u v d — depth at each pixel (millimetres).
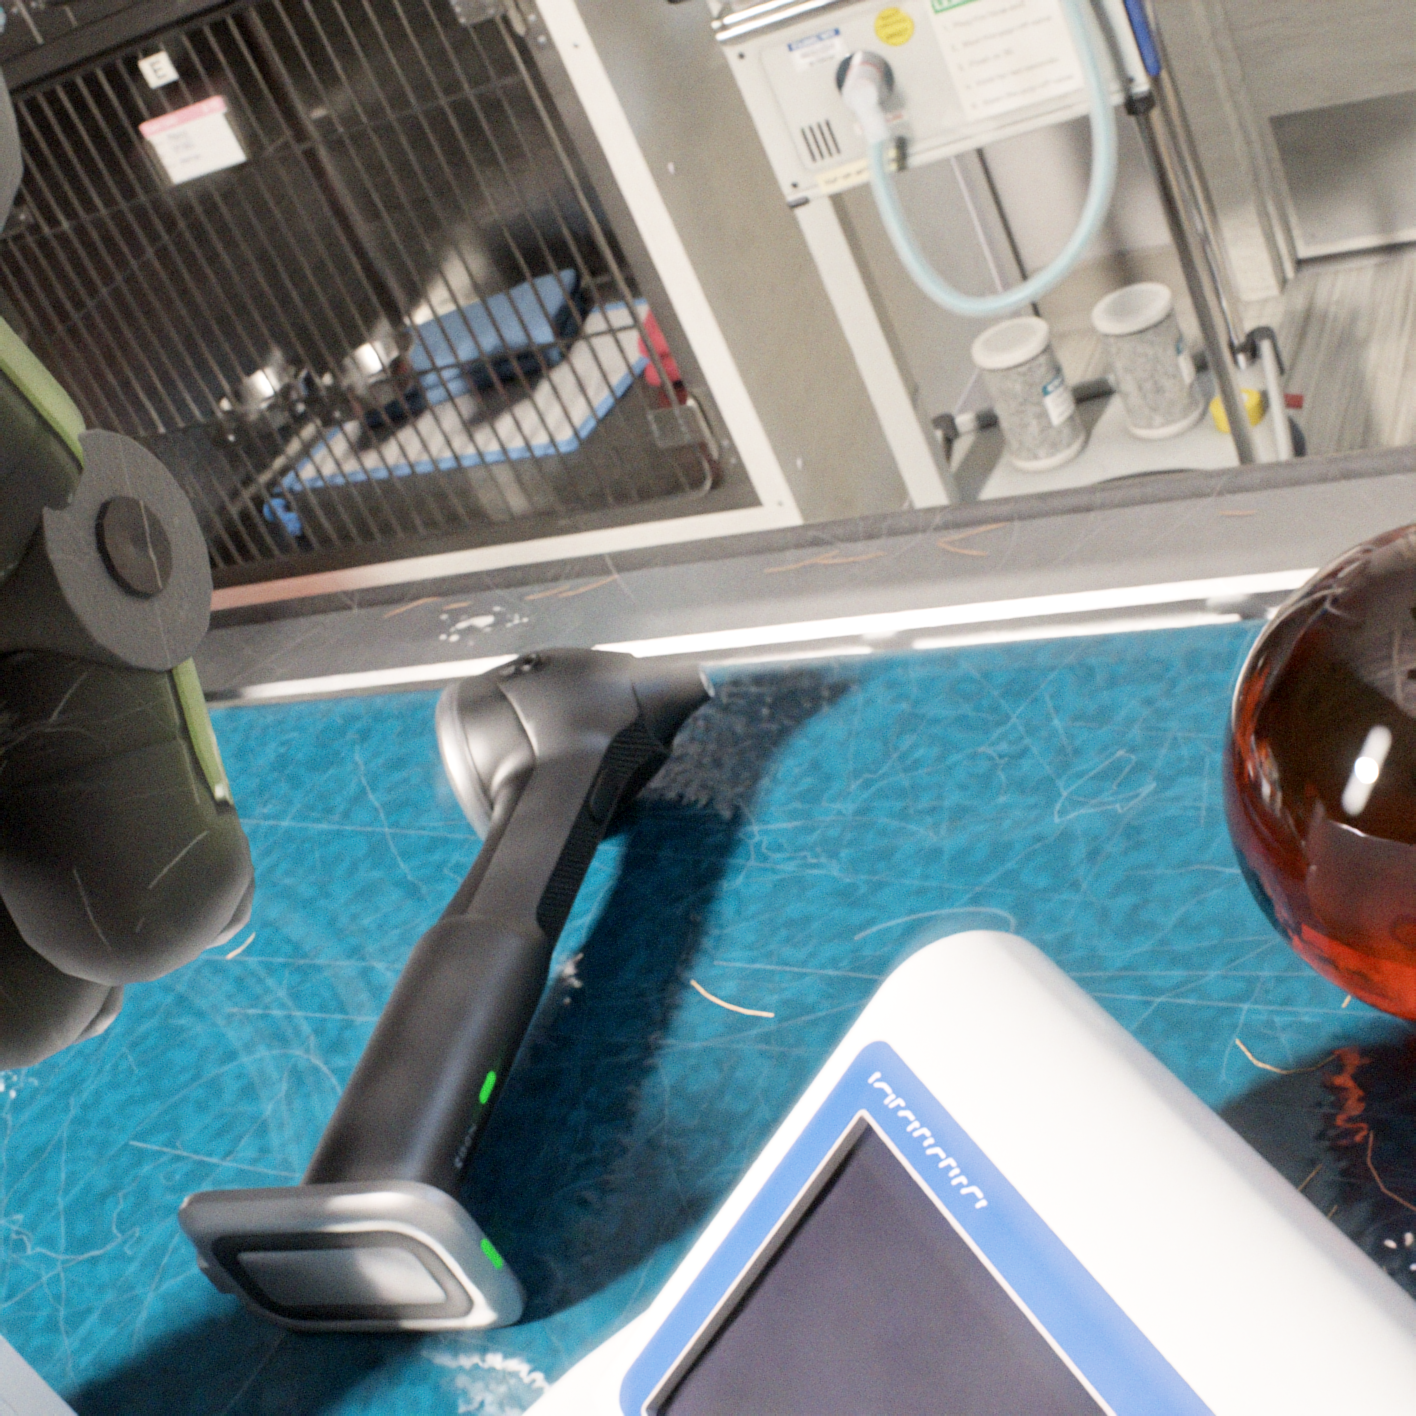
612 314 2867
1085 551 593
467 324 2195
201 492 2539
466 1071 414
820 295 2286
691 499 2261
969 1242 273
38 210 2539
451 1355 391
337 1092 475
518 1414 372
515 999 432
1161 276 2752
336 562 2547
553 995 473
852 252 2029
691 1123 419
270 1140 470
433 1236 370
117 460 111
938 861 456
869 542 649
